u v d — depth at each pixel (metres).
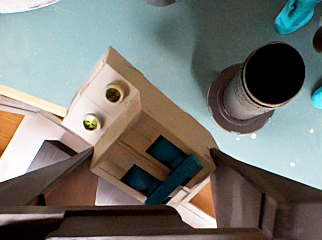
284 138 0.277
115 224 0.071
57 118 1.024
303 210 0.086
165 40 0.266
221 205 0.136
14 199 0.080
